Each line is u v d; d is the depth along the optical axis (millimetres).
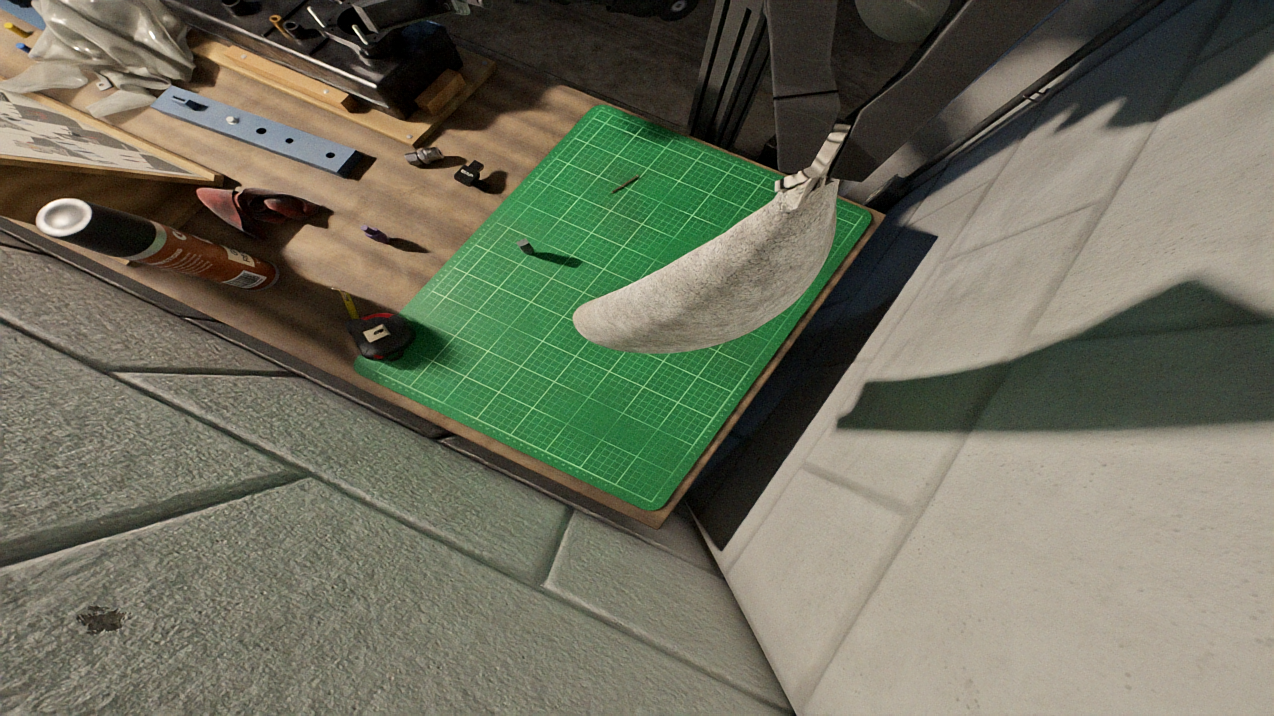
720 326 252
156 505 215
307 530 247
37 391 262
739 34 455
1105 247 328
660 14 561
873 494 367
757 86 548
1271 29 334
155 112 591
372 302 540
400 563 255
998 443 290
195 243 441
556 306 539
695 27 1679
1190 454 196
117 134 562
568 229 560
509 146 586
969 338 395
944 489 303
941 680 221
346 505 290
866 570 313
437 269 549
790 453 555
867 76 1643
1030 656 196
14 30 600
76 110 572
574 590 315
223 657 157
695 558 508
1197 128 330
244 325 532
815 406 588
